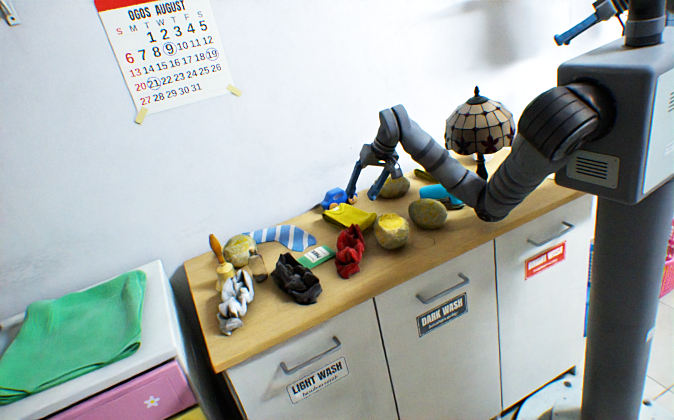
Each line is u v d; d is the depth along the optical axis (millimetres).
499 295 1323
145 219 1306
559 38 1401
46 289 1257
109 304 1145
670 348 1750
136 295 1121
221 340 1025
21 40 1040
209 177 1342
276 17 1262
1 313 1229
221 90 1267
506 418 1633
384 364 1214
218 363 963
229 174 1365
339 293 1089
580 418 1409
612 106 812
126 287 1158
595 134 823
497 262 1266
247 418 1075
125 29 1118
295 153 1434
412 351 1244
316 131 1438
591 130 786
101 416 951
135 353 985
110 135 1189
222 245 1438
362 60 1419
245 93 1300
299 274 1141
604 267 1071
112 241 1288
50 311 1112
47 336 1075
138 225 1303
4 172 1117
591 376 1259
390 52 1451
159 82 1192
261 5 1234
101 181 1219
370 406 1250
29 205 1166
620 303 1080
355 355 1154
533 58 1716
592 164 892
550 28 1700
